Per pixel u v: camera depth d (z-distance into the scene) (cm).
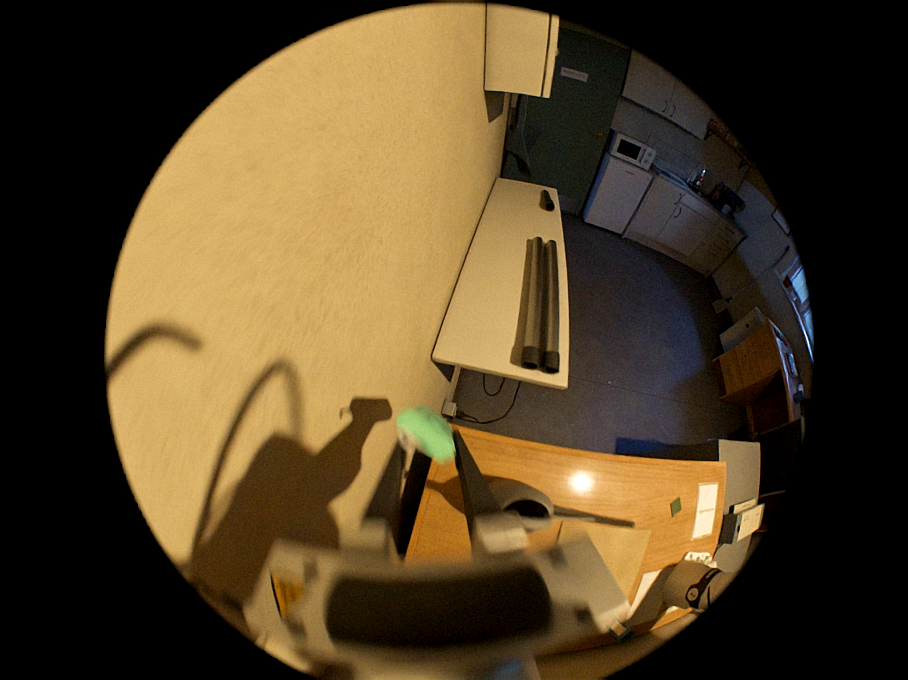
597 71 70.3
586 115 115.0
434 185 25.5
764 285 91.7
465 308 52.4
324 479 16.3
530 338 45.1
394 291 23.7
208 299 5.7
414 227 23.9
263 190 6.4
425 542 36.5
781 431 39.1
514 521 7.9
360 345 19.4
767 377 69.6
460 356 47.0
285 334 10.7
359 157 11.4
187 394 5.1
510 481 38.3
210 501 5.6
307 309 12.0
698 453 52.9
